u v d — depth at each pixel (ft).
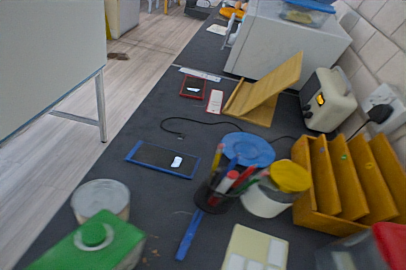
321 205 1.659
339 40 2.597
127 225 0.846
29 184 4.473
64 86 3.127
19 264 1.198
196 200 1.633
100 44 3.582
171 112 2.346
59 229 1.352
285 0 2.469
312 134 2.543
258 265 1.414
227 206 1.670
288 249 1.532
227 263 1.388
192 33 12.068
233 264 1.390
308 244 1.586
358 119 2.389
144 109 2.299
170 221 1.517
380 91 2.069
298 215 1.656
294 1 2.456
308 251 1.549
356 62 2.802
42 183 4.538
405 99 1.881
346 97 2.266
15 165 4.707
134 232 0.834
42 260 0.720
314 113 2.426
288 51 2.783
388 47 2.354
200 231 1.507
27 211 4.108
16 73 2.317
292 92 3.177
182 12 14.401
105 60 3.922
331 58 2.760
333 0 2.888
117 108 6.594
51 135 5.439
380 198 1.516
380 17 2.683
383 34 2.536
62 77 3.015
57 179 4.660
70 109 6.197
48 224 1.361
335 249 1.598
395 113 1.820
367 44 2.721
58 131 5.568
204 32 4.240
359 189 1.556
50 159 4.964
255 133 2.361
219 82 2.978
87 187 1.216
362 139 1.909
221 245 1.466
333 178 1.675
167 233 1.456
